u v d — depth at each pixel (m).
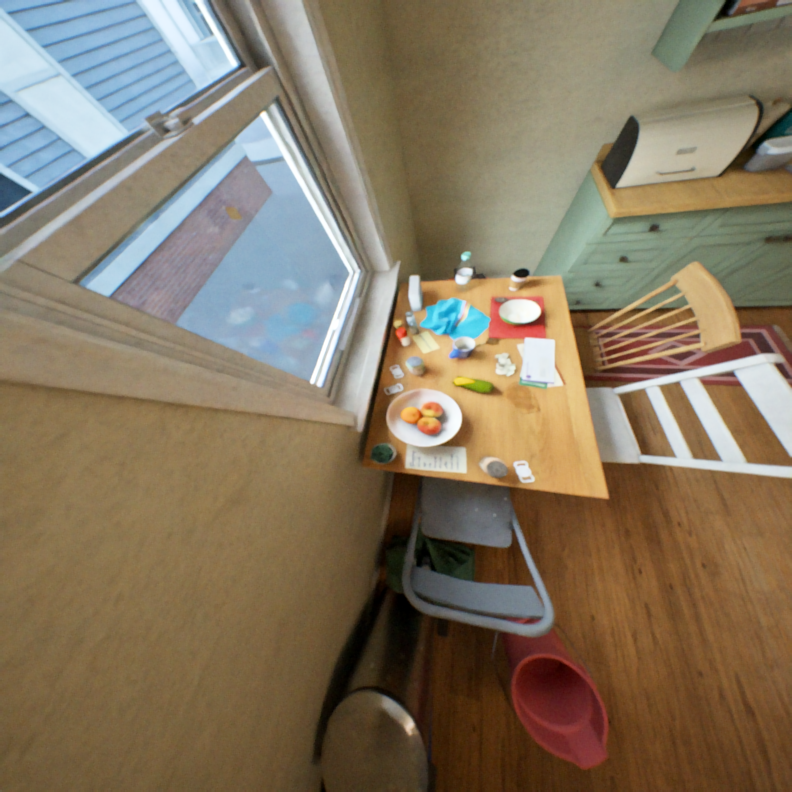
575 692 0.846
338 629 0.754
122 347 0.210
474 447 0.739
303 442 0.495
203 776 0.321
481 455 0.725
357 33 0.601
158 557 0.251
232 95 0.379
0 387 0.155
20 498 0.166
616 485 1.203
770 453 1.159
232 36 0.404
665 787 0.796
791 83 0.826
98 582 0.207
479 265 1.817
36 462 0.171
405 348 0.963
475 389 0.788
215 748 0.336
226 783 0.360
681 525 1.092
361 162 0.651
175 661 0.275
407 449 0.771
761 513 1.066
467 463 0.721
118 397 0.211
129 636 0.231
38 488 0.173
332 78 0.489
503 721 0.917
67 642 0.192
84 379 0.181
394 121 0.961
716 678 0.880
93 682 0.208
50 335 0.168
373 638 0.840
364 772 0.569
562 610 1.030
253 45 0.431
